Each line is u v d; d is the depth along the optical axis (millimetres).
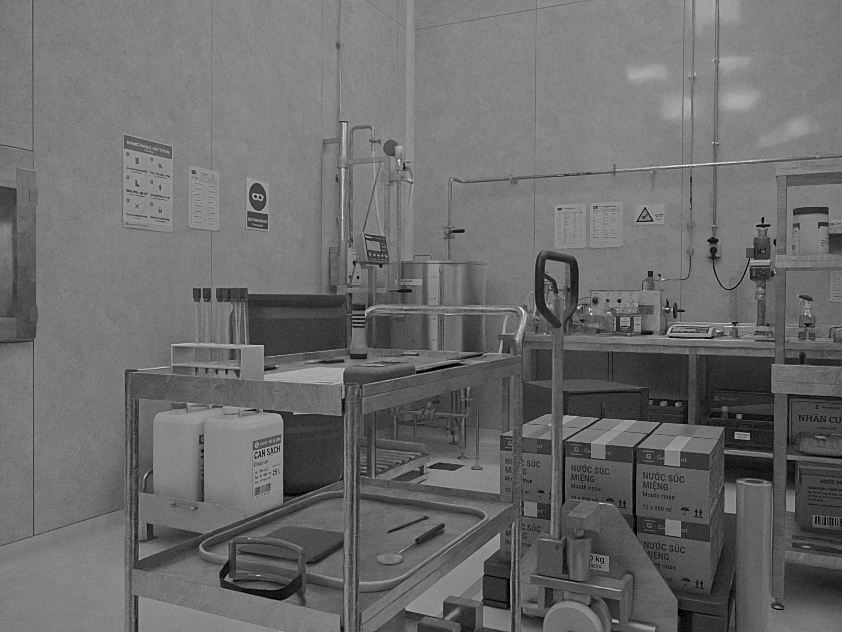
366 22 5423
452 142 5870
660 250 5189
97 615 2556
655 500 2441
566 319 2347
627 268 5289
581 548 2255
